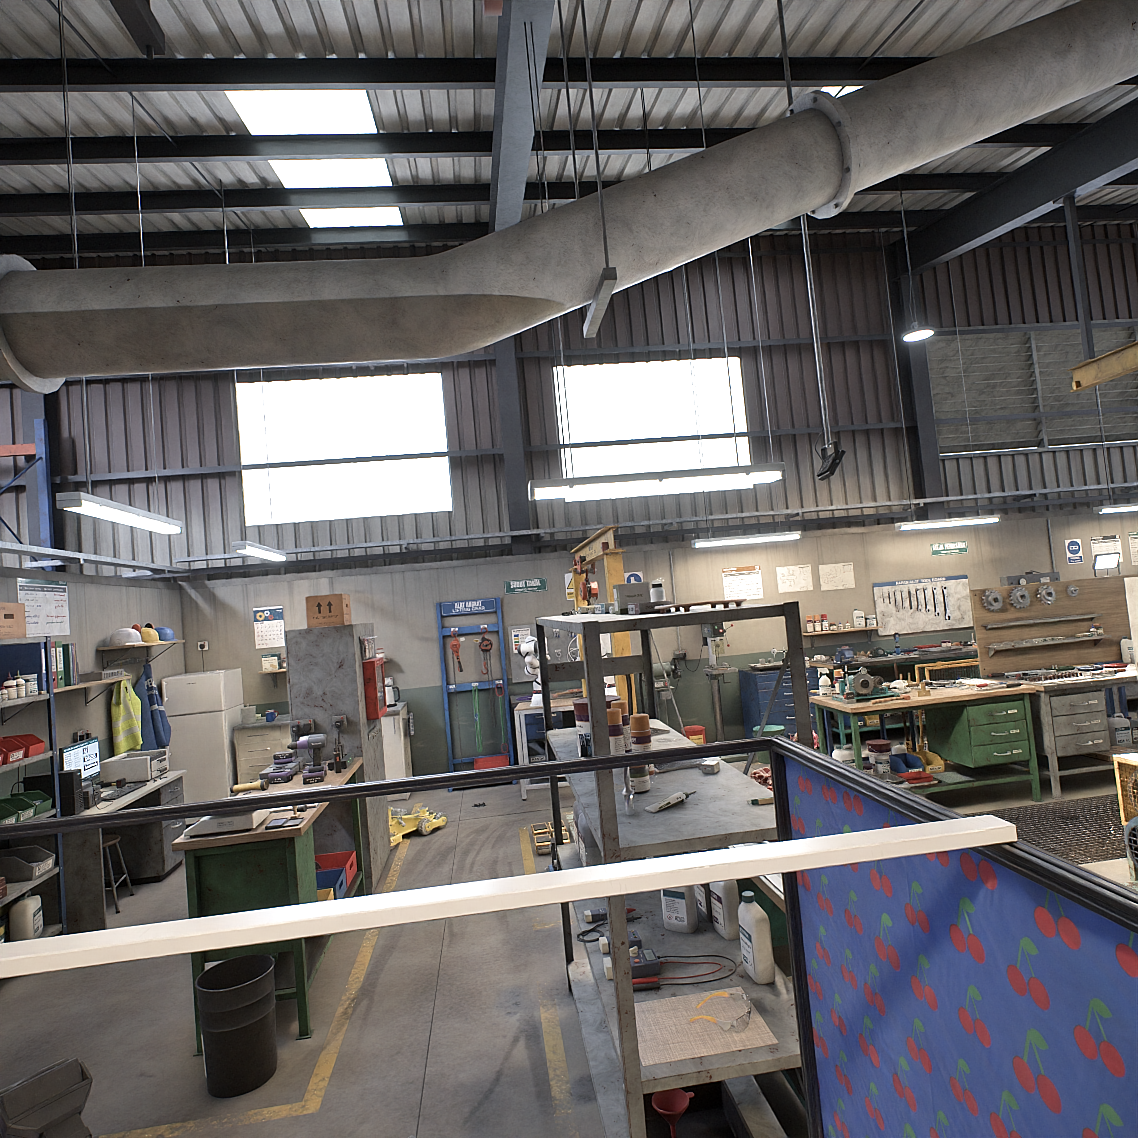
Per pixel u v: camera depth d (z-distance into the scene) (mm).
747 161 2331
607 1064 2648
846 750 5811
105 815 1134
